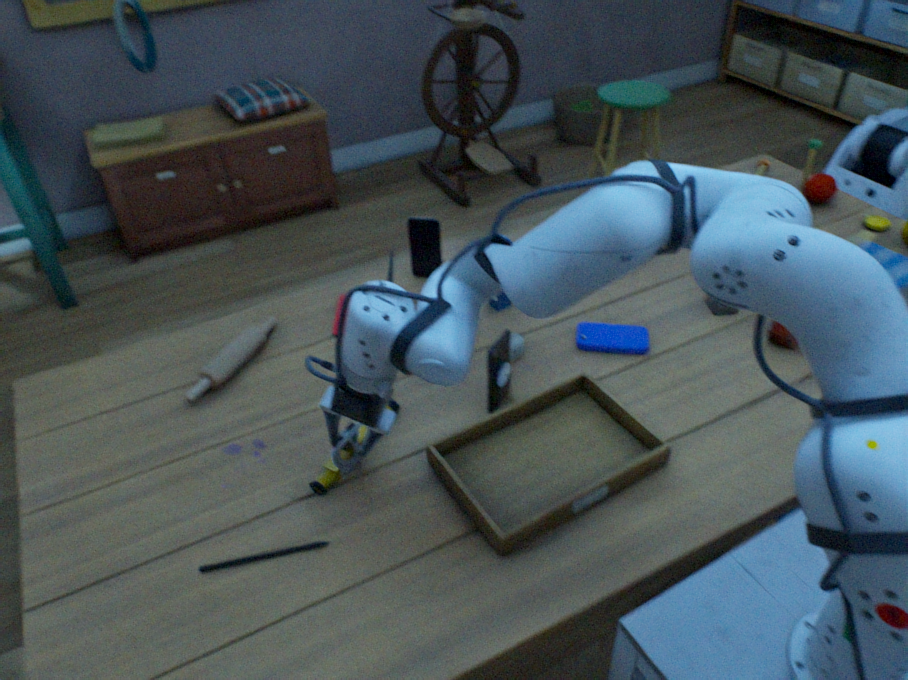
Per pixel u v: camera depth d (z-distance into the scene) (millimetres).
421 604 903
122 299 2765
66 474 1094
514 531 936
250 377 1255
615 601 922
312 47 3186
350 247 3007
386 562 953
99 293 2803
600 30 3839
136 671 848
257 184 3013
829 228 1575
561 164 3553
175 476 1083
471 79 3186
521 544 962
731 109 4024
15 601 1759
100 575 953
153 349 1326
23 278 2909
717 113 3987
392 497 1037
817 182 1619
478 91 3258
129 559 971
